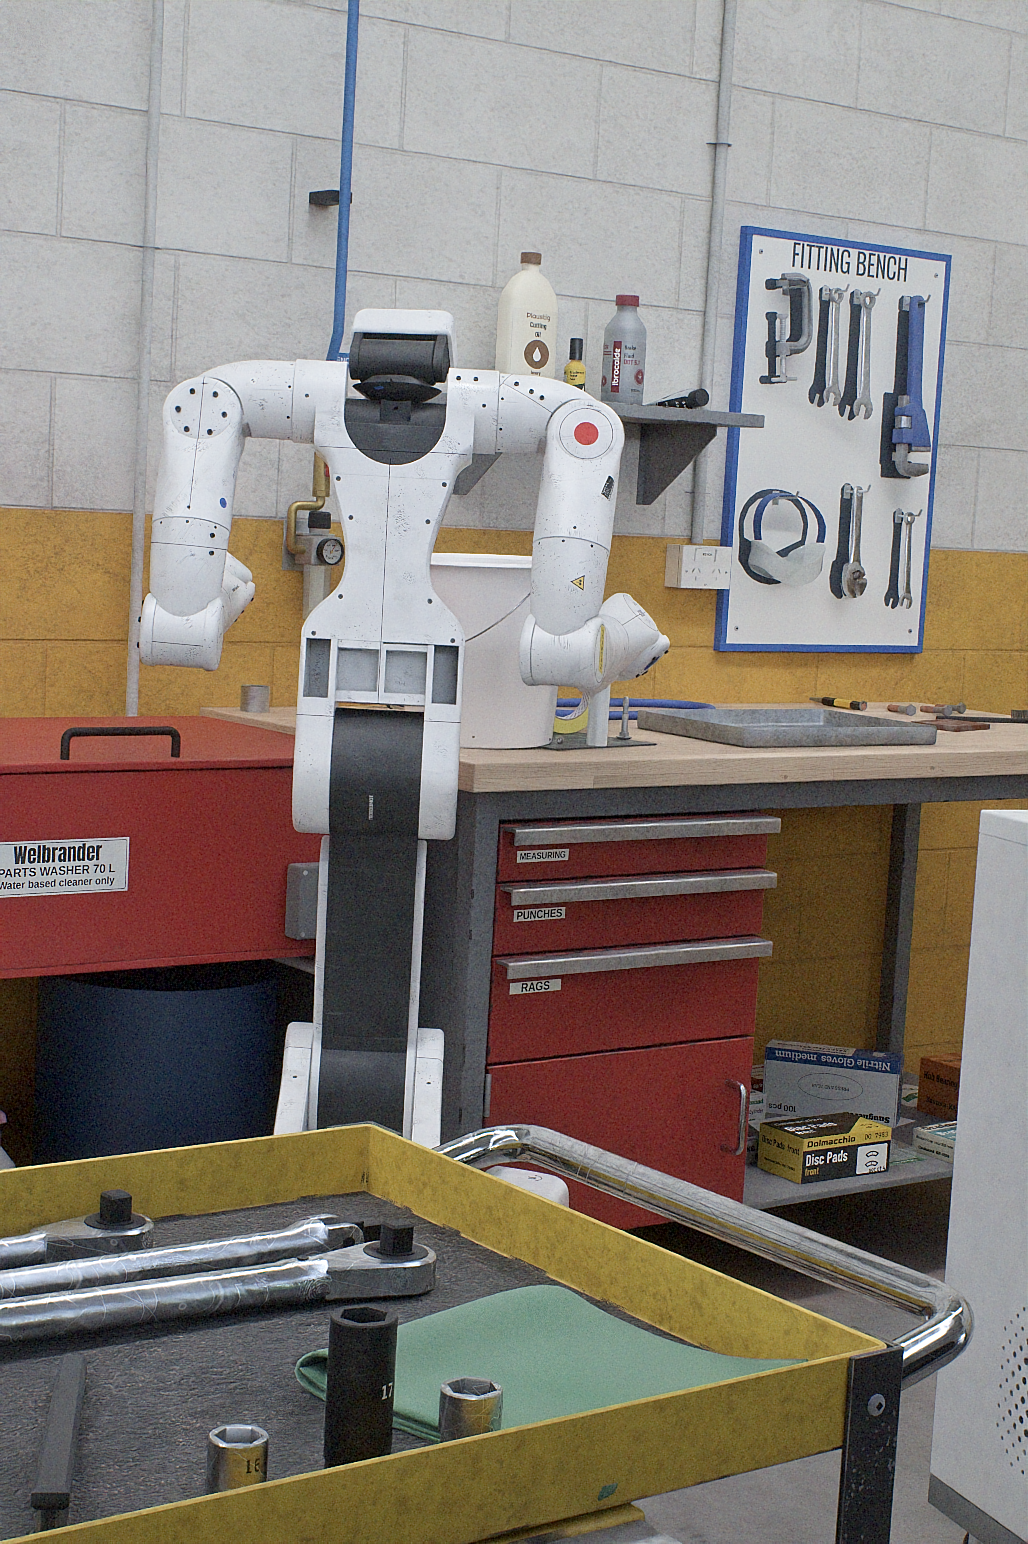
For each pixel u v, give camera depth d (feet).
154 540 9.761
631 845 11.768
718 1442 3.446
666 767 11.708
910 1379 3.742
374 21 13.103
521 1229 4.335
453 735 9.854
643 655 10.927
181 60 12.469
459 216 13.574
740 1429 3.469
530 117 13.771
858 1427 3.592
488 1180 4.410
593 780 11.455
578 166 14.007
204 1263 4.115
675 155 14.409
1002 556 16.456
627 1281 4.104
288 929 11.104
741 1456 3.476
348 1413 3.215
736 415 13.981
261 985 11.579
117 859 10.591
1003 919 9.339
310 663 10.245
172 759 10.713
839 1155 13.263
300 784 9.825
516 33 13.646
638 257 14.341
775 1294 13.295
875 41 15.220
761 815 12.242
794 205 14.996
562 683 9.848
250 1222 4.475
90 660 12.583
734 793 12.139
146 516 12.669
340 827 9.961
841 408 15.349
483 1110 11.444
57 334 12.255
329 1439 3.236
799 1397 3.531
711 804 12.059
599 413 9.945
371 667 10.077
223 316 12.789
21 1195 4.297
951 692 16.328
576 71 13.917
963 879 16.620
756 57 14.677
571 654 9.752
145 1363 3.738
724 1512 10.383
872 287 15.379
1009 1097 9.291
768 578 15.165
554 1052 11.646
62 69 12.098
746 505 14.986
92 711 12.625
